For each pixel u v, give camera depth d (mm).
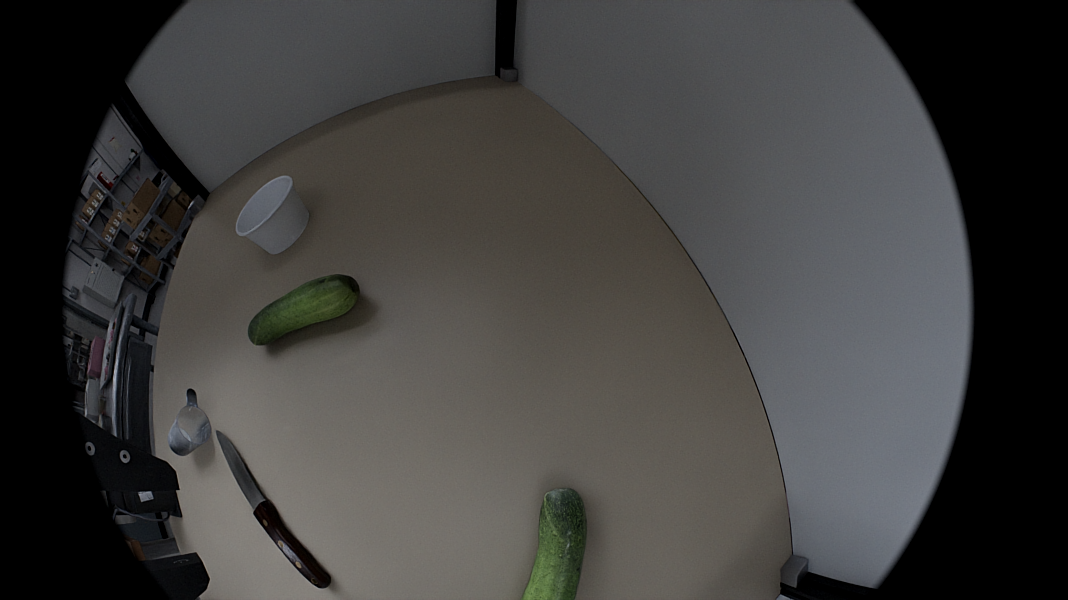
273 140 375
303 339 218
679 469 189
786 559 111
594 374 226
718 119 165
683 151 230
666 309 257
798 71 59
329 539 139
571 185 323
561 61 329
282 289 238
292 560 106
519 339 235
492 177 320
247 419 172
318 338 220
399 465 182
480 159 337
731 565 131
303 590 98
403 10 267
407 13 278
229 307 221
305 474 163
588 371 226
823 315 127
